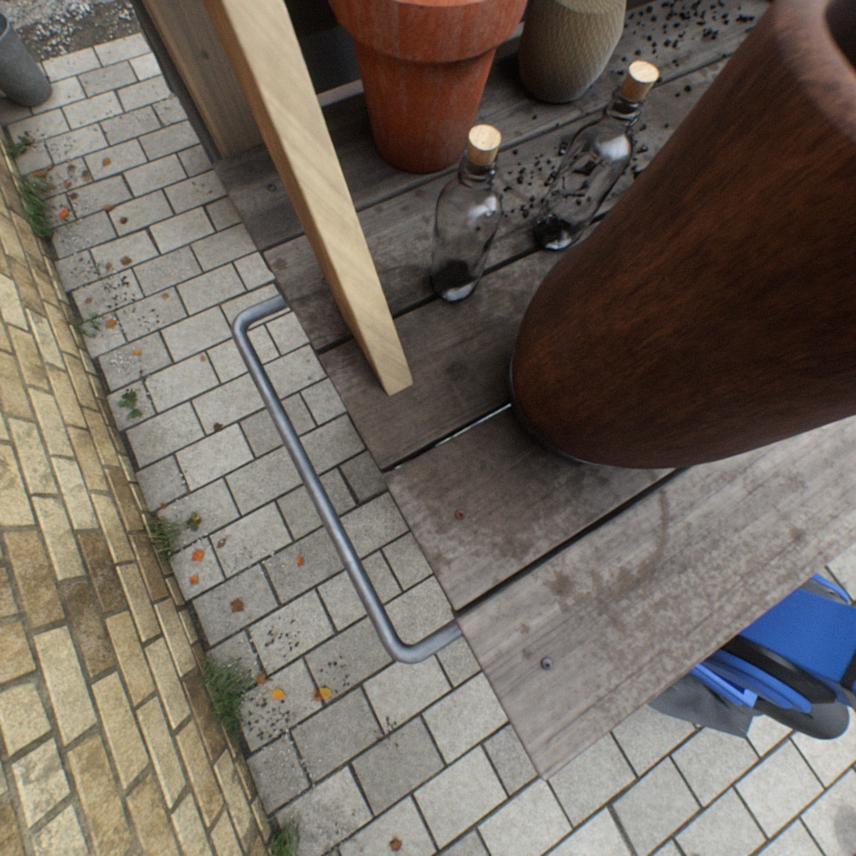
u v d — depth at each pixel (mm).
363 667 986
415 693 974
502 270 255
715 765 960
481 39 184
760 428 104
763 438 112
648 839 915
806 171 63
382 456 218
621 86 174
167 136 1422
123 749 665
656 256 95
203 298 1250
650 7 331
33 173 1305
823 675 404
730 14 337
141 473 1090
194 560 1036
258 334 1223
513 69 307
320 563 1047
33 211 1280
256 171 269
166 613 929
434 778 930
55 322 1109
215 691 953
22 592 642
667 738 971
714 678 709
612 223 115
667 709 839
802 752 976
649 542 212
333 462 1122
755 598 206
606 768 950
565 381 142
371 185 270
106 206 1321
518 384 188
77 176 1357
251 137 270
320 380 1195
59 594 703
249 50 119
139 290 1248
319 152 142
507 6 177
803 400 88
